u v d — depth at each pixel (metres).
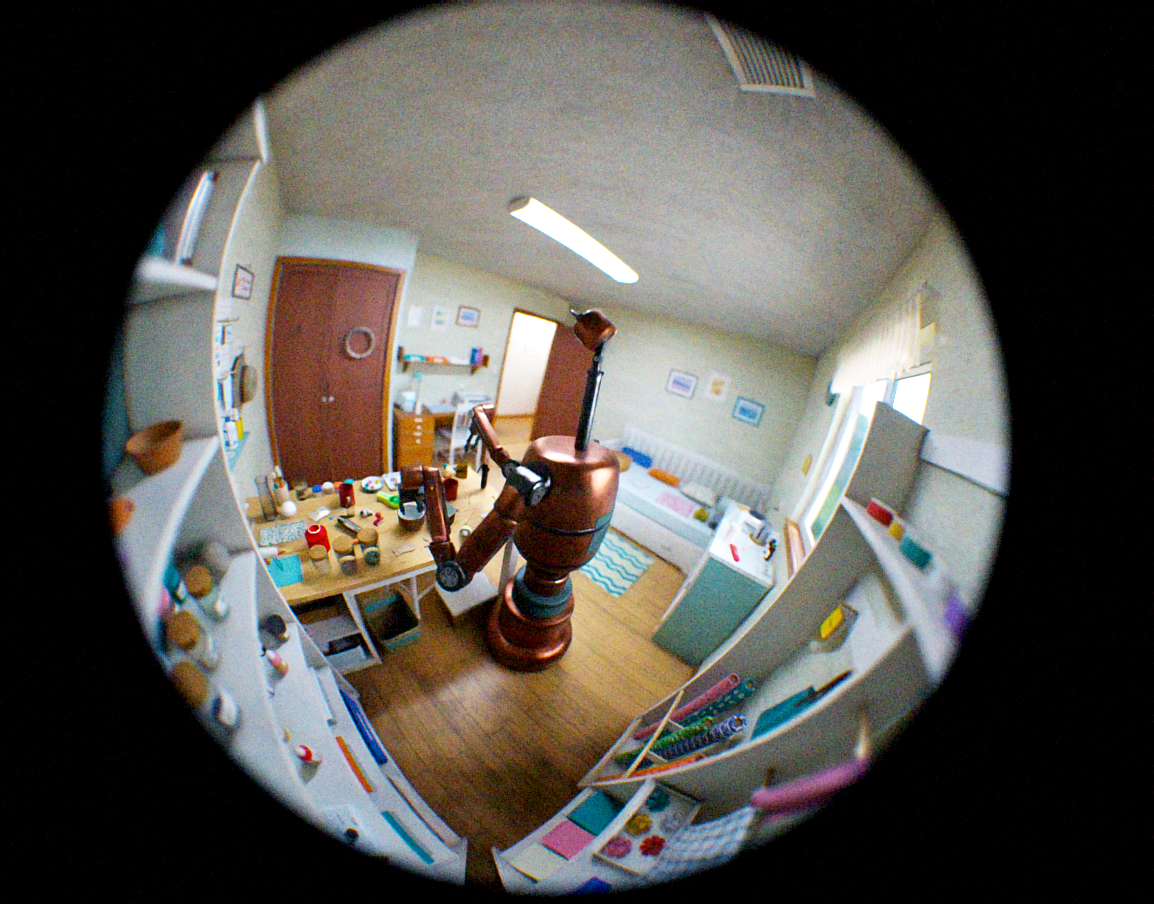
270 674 0.249
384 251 1.528
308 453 1.687
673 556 2.313
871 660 0.091
